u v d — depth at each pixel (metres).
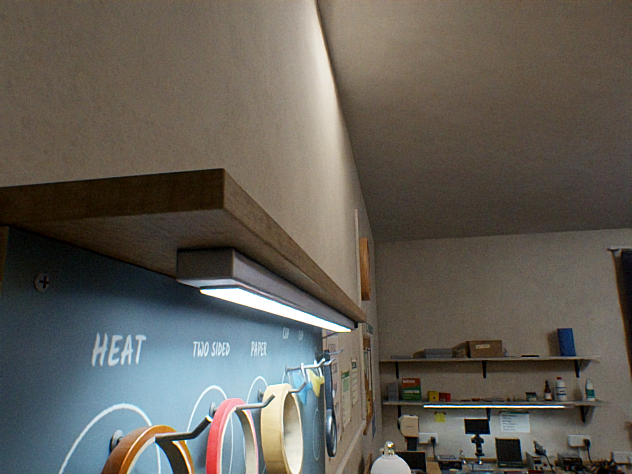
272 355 0.555
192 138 0.406
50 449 0.199
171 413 0.305
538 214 3.373
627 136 2.133
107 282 0.245
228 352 0.412
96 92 0.275
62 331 0.210
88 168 0.263
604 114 1.925
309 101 1.047
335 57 1.520
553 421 3.616
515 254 3.925
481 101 1.807
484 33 1.415
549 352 3.723
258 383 0.494
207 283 0.238
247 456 0.395
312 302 0.435
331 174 1.373
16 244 0.187
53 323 0.205
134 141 0.313
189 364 0.335
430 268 4.024
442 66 1.578
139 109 0.321
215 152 0.459
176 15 0.388
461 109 1.865
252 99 0.597
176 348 0.316
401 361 3.906
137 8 0.326
